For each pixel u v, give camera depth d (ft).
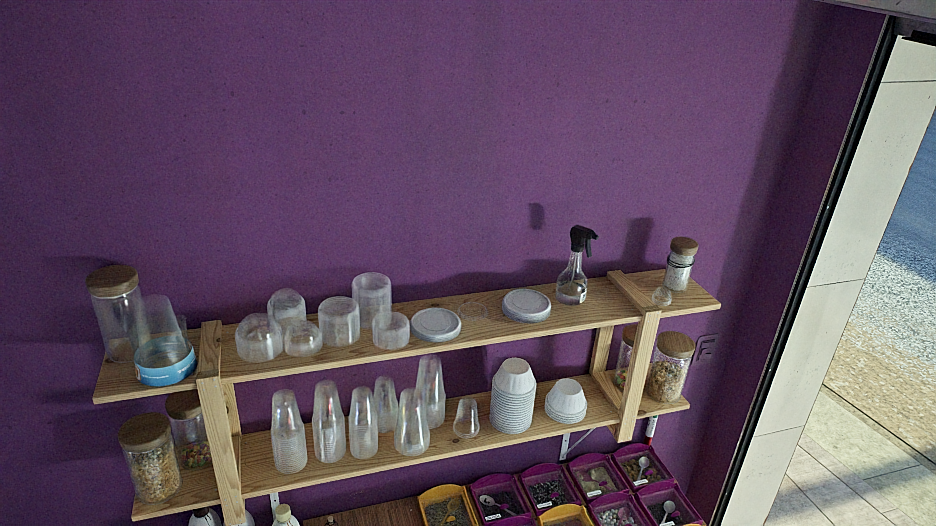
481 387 6.011
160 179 4.211
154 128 4.050
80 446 4.994
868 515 10.599
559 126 4.931
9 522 5.130
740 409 6.814
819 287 6.053
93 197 4.137
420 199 4.866
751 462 7.165
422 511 6.145
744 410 6.755
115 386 4.205
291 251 4.746
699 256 6.060
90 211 4.173
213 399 4.332
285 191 4.511
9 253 4.144
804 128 5.617
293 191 4.529
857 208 5.687
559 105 4.844
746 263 6.303
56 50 3.688
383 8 4.124
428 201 4.896
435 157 4.737
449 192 4.914
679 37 4.878
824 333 6.425
